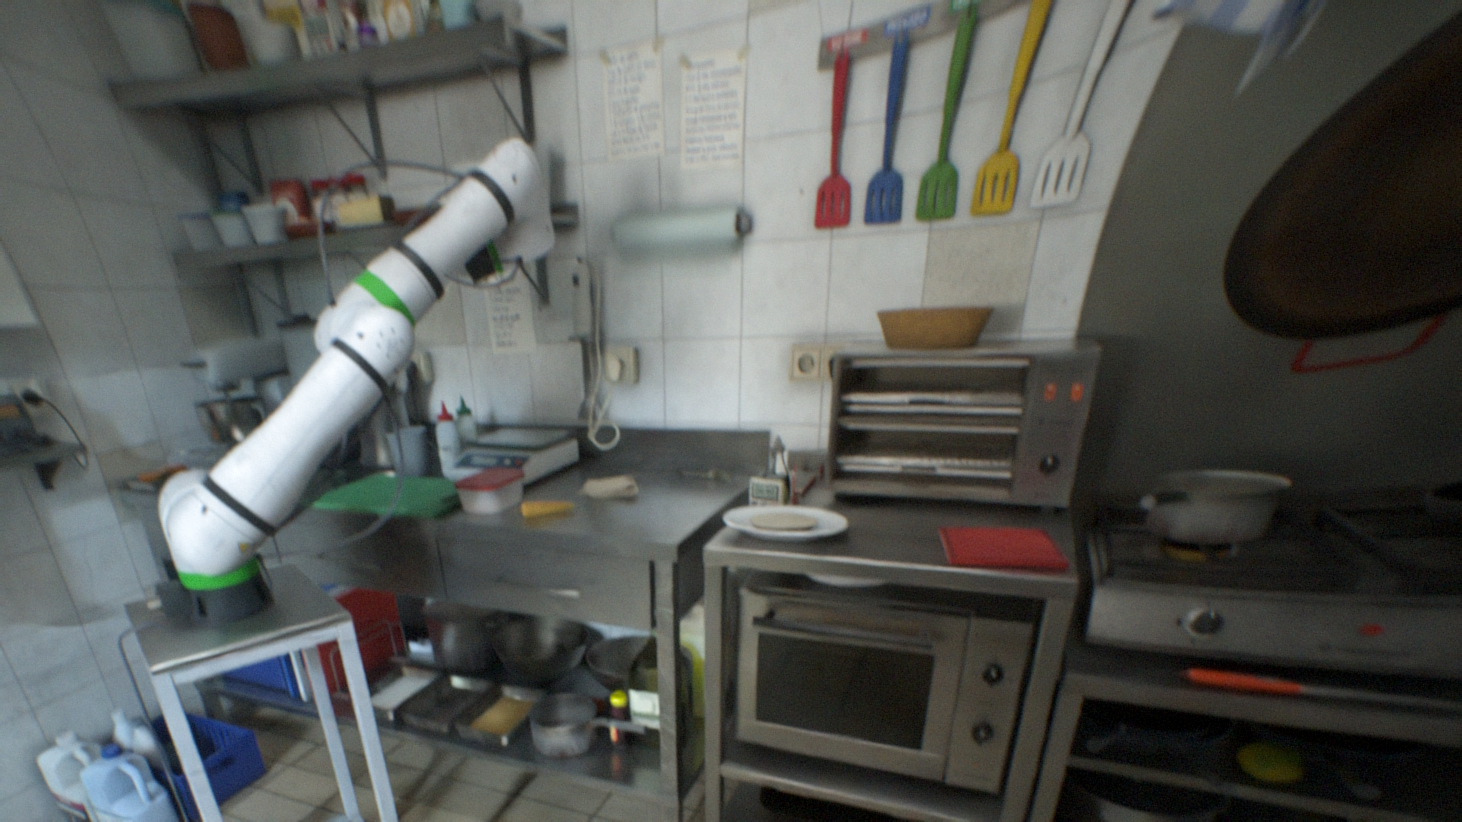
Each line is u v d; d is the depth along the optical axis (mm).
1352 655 1164
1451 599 1153
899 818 1816
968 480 1594
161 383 2295
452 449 2074
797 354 1800
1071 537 1368
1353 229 1376
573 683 2324
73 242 2051
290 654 2250
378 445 2214
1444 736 1119
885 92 1559
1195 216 1453
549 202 1882
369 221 1993
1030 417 1427
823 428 1889
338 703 2302
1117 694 1250
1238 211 1437
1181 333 1517
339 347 1194
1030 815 1423
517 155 1381
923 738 1506
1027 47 1434
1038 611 1778
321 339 1330
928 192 1583
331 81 1910
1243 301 1458
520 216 1456
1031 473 1466
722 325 1891
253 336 2550
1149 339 1538
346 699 2321
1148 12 1407
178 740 1293
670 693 1667
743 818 1848
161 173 2220
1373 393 1472
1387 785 1429
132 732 2257
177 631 1362
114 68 2124
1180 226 1464
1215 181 1433
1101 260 1519
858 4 1531
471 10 1649
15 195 1956
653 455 2102
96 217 2091
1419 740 1128
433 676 2371
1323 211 1376
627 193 1856
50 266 2013
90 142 2076
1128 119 1445
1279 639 1192
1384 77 1355
